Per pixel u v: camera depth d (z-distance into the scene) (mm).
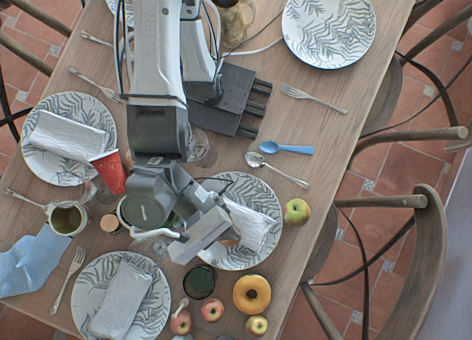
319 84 830
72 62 837
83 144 806
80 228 737
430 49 1629
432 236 719
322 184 812
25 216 810
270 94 818
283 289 795
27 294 796
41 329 1541
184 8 458
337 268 1555
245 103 780
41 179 816
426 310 672
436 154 1592
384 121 1137
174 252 375
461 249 1263
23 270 771
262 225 781
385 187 1582
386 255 1559
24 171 818
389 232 1566
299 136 821
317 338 1533
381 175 1586
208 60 606
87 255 802
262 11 845
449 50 1628
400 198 765
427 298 680
